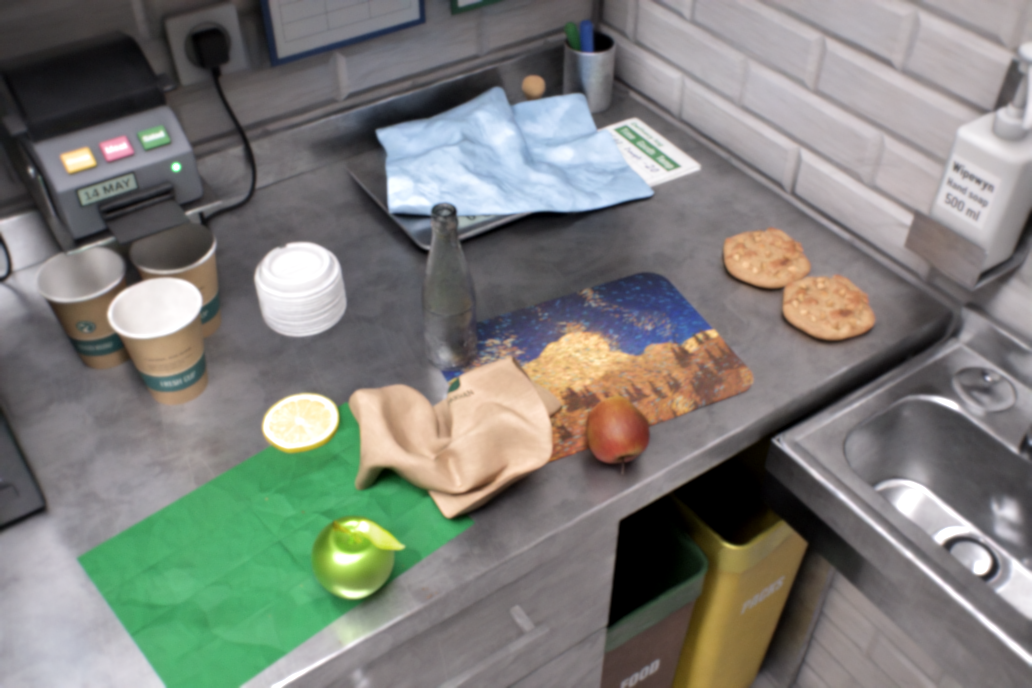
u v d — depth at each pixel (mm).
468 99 1482
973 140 998
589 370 1112
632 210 1333
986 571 1104
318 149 1384
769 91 1312
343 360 1125
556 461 1020
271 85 1307
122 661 858
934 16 1074
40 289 1043
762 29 1280
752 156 1385
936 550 977
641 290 1211
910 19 1099
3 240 1181
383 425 963
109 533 954
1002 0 1000
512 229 1302
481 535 954
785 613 1717
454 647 980
